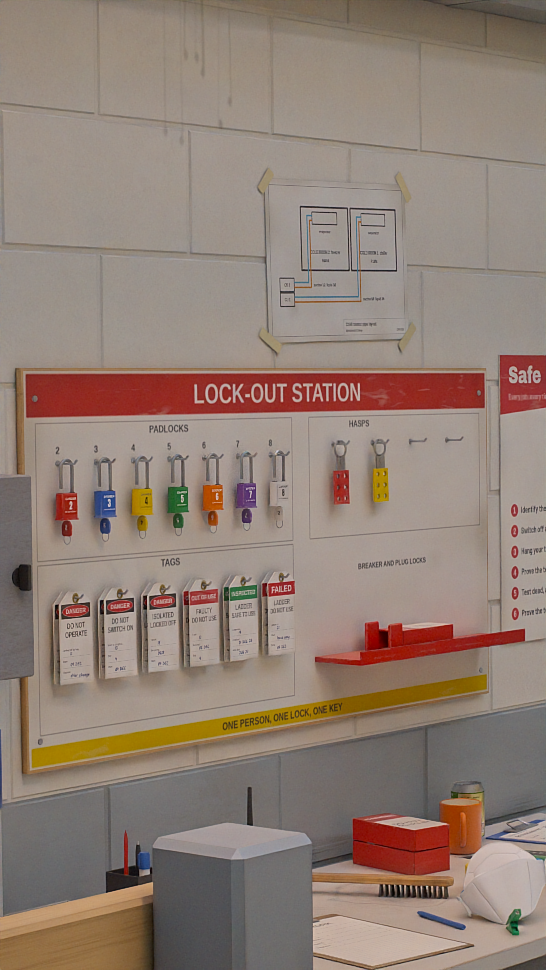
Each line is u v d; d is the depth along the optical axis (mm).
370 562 4631
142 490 4102
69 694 4019
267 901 780
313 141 4508
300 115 4472
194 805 4282
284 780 4470
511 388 4998
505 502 4989
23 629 3831
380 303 4661
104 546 4076
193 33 4245
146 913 796
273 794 4447
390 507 4676
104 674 4062
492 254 4947
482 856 4076
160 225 4188
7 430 3922
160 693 4188
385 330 4674
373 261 4642
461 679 4864
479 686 4912
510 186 4992
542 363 5084
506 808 5019
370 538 4630
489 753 4969
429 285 4784
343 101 4567
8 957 748
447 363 4834
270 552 4405
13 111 3921
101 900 792
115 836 4129
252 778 4401
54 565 3987
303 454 4472
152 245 4174
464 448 4858
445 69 4814
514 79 4998
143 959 795
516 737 5043
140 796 4175
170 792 4233
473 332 4900
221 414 4297
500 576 4985
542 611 5100
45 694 3976
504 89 4971
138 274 4150
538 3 4882
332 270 4547
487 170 4932
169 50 4199
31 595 3843
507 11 4896
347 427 4570
